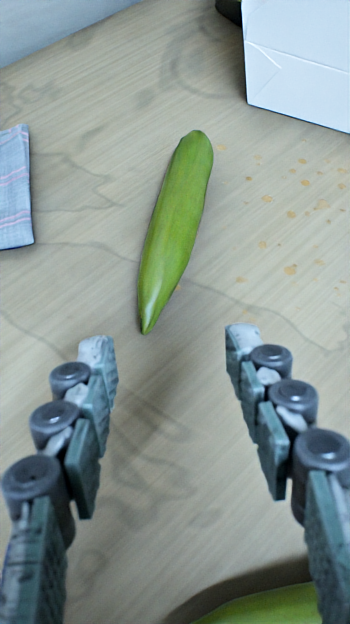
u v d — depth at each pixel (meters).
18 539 0.087
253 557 0.228
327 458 0.099
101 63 0.428
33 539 0.086
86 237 0.326
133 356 0.281
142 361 0.280
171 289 0.282
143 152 0.369
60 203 0.342
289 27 0.313
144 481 0.246
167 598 0.219
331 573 0.078
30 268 0.313
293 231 0.330
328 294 0.304
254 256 0.319
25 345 0.285
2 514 0.237
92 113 0.392
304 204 0.342
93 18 0.471
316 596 0.194
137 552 0.229
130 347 0.284
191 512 0.238
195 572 0.224
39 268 0.313
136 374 0.276
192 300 0.301
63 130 0.382
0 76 0.419
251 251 0.321
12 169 0.344
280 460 0.110
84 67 0.425
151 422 0.261
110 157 0.366
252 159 0.365
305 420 0.121
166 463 0.250
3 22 0.407
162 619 0.214
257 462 0.251
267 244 0.324
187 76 0.419
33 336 0.288
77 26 0.465
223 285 0.307
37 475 0.101
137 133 0.380
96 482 0.124
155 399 0.268
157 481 0.246
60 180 0.353
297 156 0.368
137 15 0.470
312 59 0.328
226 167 0.361
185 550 0.229
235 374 0.157
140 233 0.328
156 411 0.265
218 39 0.449
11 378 0.274
